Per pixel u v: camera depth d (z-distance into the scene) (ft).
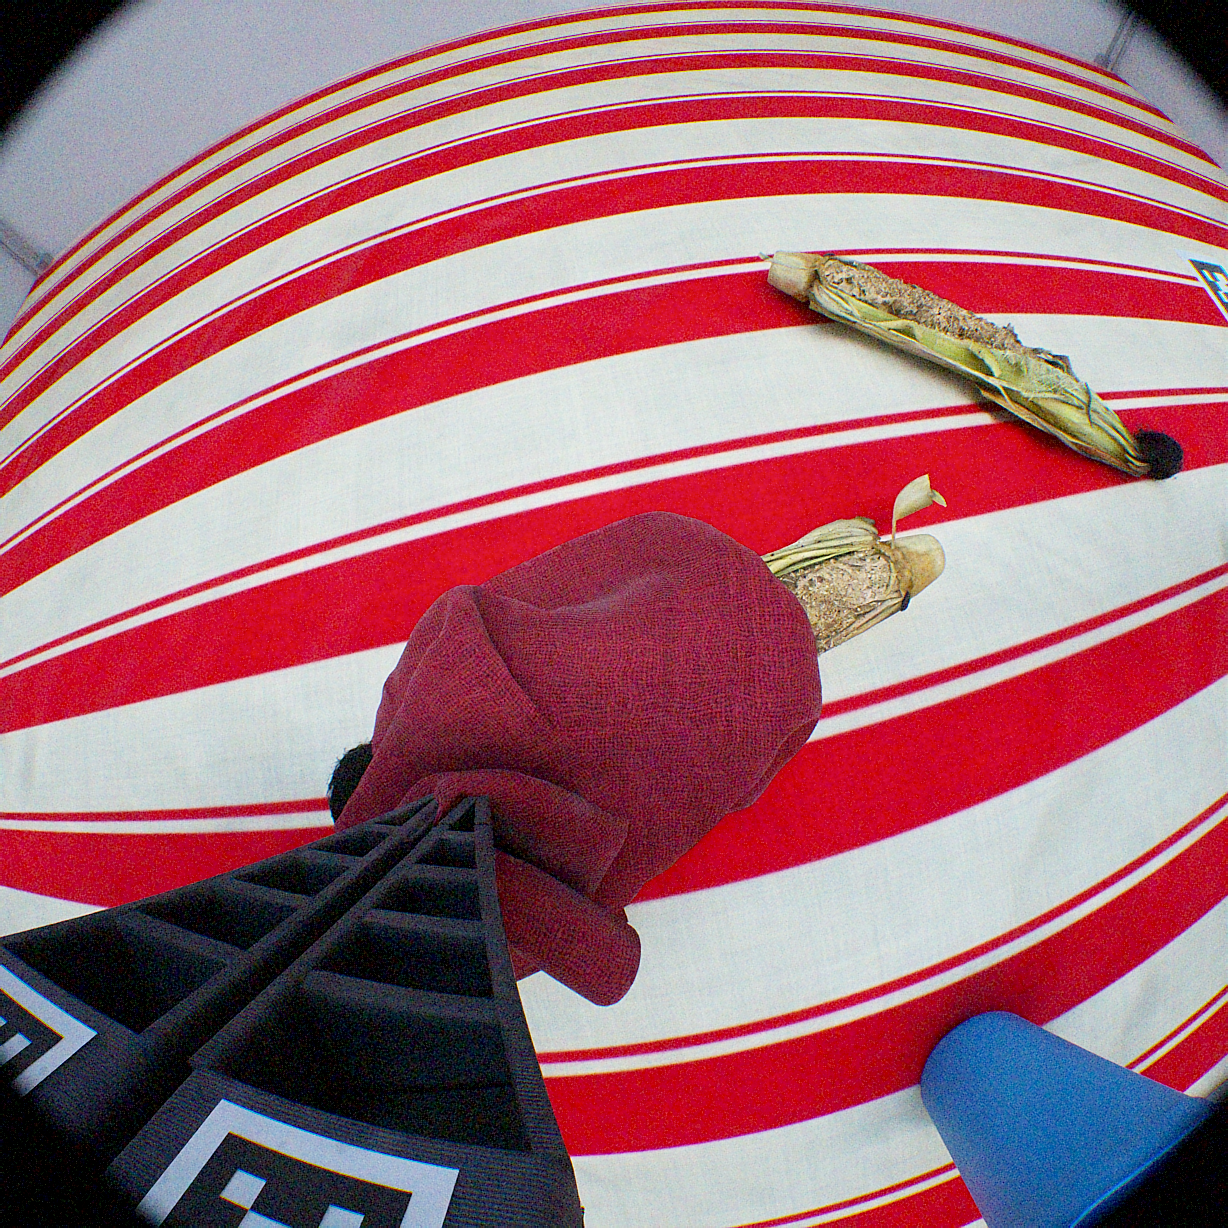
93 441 0.786
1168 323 0.650
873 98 0.876
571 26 1.111
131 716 0.606
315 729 0.579
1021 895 0.458
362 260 0.804
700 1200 0.386
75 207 1.111
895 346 0.638
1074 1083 0.237
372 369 0.718
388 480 0.660
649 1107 0.434
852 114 0.850
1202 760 0.458
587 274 0.730
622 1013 0.470
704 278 0.710
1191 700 0.483
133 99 0.876
